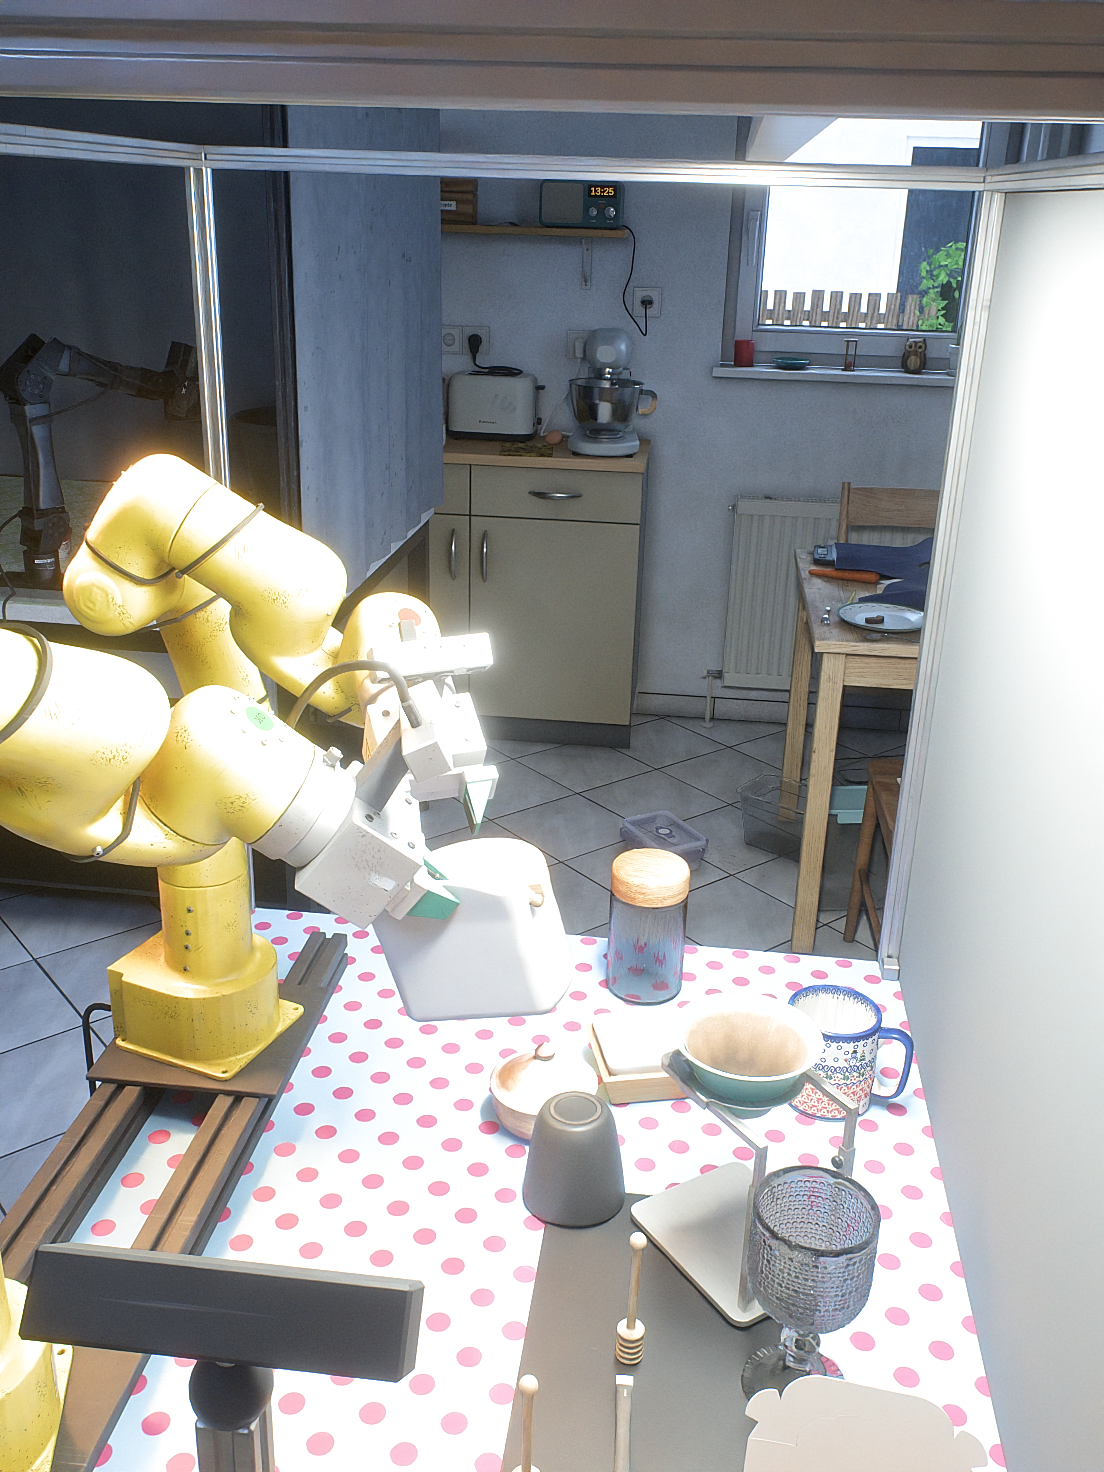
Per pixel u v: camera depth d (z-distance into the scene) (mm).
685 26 255
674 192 3887
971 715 1213
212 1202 1103
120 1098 1208
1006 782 1062
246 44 269
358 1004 1430
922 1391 985
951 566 1352
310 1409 955
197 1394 439
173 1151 1204
